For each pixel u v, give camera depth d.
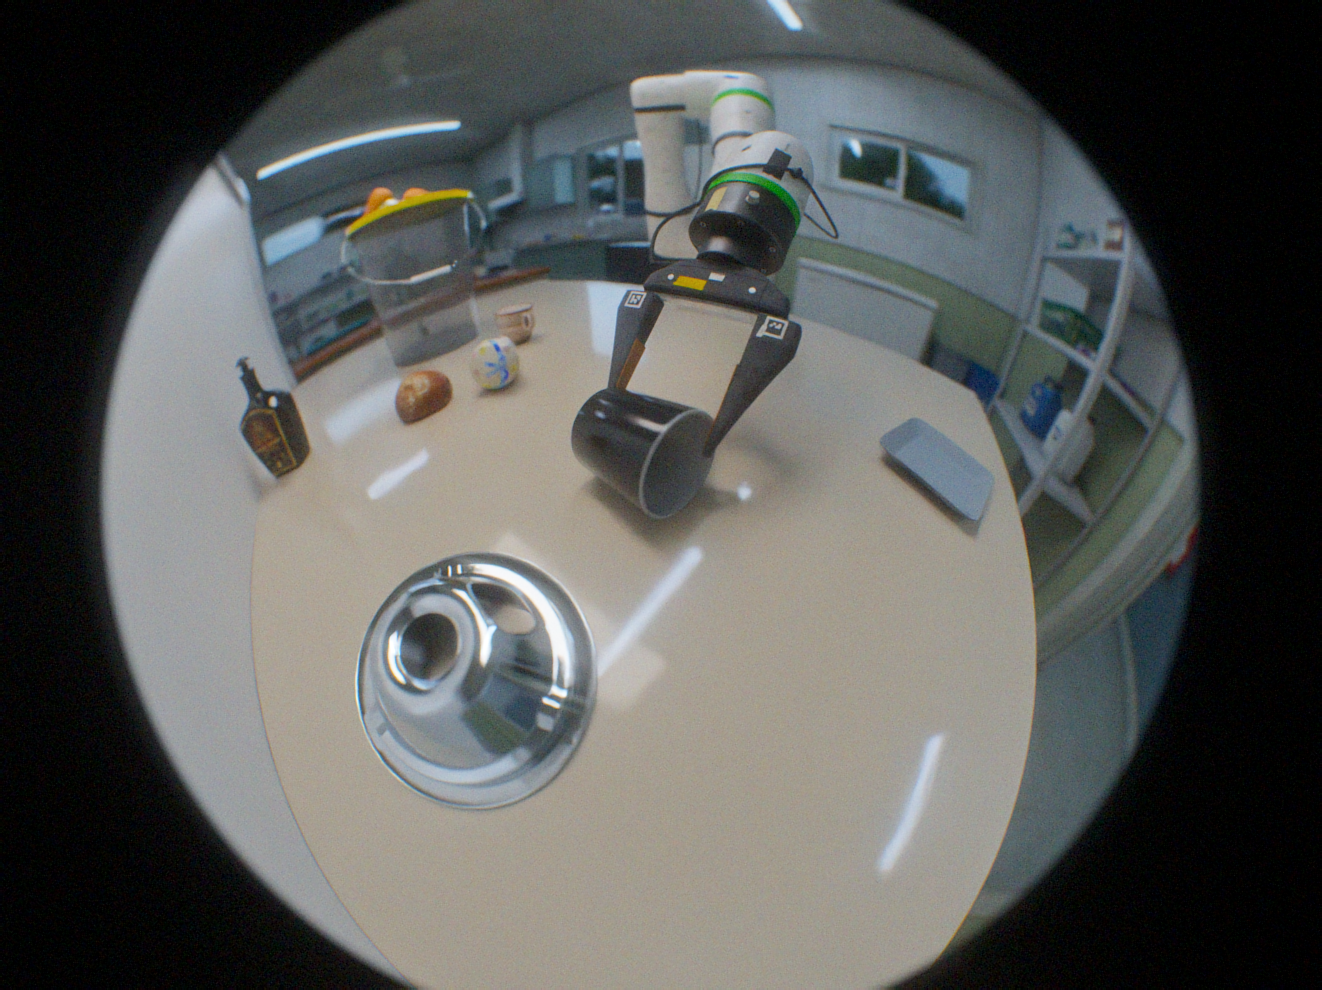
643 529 0.272
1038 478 0.569
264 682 0.121
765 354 0.234
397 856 0.071
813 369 0.530
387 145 1.468
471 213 3.450
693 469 0.297
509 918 0.060
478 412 0.420
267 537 0.242
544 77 1.238
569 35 0.658
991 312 1.316
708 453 0.257
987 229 0.950
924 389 0.527
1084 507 0.447
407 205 0.354
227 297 0.209
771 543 0.260
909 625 0.194
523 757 0.137
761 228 0.216
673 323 0.700
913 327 1.516
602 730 0.160
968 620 0.185
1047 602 0.569
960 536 0.252
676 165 0.497
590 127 2.093
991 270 1.127
